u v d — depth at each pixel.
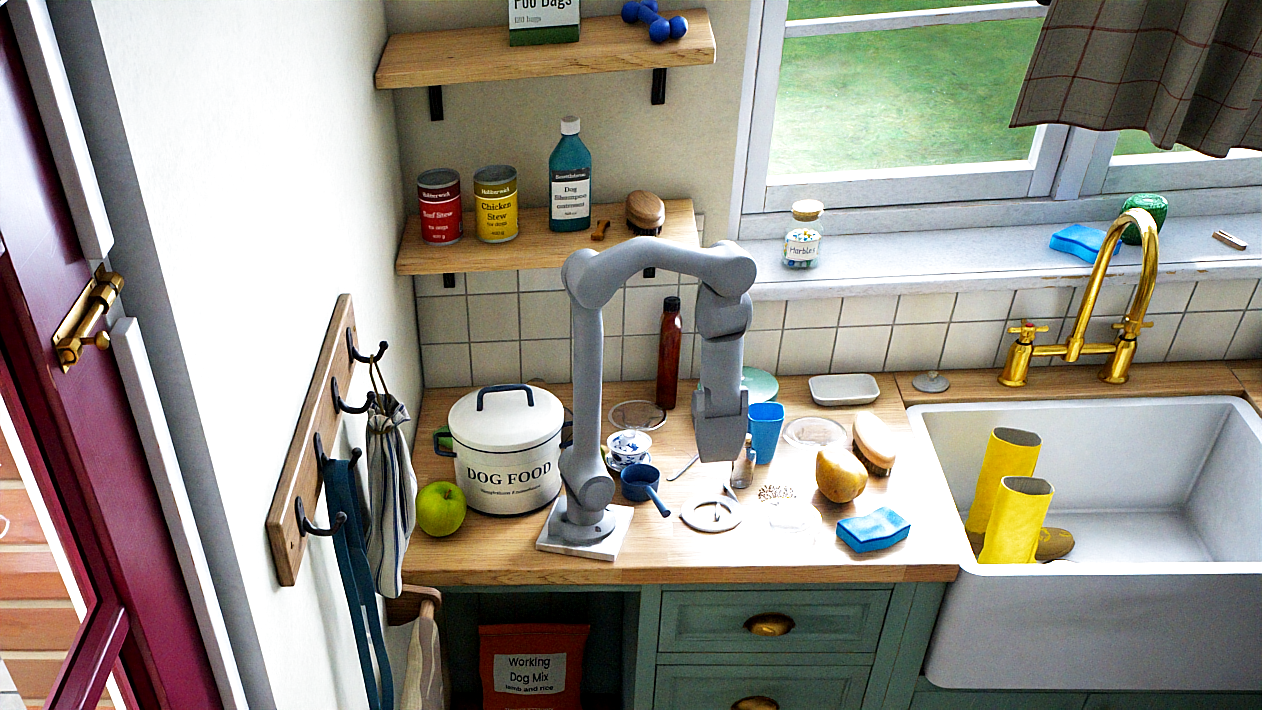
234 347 1.103
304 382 1.384
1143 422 2.152
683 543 1.974
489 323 2.304
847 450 2.112
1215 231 2.133
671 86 1.959
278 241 1.259
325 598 1.510
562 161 1.954
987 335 2.201
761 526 1.942
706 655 2.110
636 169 2.064
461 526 2.078
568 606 2.787
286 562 1.246
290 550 1.248
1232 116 1.102
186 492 1.036
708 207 2.098
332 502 1.402
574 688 2.806
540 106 2.007
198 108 0.993
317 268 1.447
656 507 2.054
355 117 1.680
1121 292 2.112
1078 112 1.148
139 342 0.923
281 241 1.272
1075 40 1.106
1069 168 2.147
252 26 1.153
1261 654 1.903
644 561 1.952
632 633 2.300
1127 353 2.126
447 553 2.027
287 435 1.306
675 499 2.065
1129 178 2.162
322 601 1.493
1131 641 1.915
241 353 1.125
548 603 2.788
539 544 1.992
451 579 2.011
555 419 1.991
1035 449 2.063
